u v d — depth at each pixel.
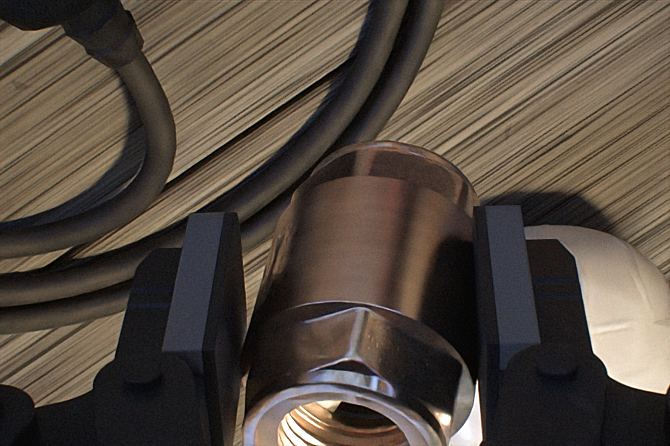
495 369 0.200
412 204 0.231
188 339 0.202
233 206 0.382
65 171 0.366
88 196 0.373
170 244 0.382
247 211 0.382
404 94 0.377
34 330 0.384
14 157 0.359
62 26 0.330
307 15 0.362
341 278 0.220
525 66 0.392
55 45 0.345
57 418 0.195
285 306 0.220
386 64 0.378
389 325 0.217
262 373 0.216
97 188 0.372
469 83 0.390
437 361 0.218
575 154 0.417
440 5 0.364
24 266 0.379
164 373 0.194
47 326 0.384
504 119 0.401
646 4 0.393
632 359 0.391
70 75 0.351
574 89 0.402
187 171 0.383
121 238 0.384
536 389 0.188
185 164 0.376
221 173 0.381
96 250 0.384
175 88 0.362
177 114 0.367
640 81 0.408
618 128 0.416
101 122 0.361
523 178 0.416
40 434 0.193
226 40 0.359
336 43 0.369
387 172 0.238
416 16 0.366
